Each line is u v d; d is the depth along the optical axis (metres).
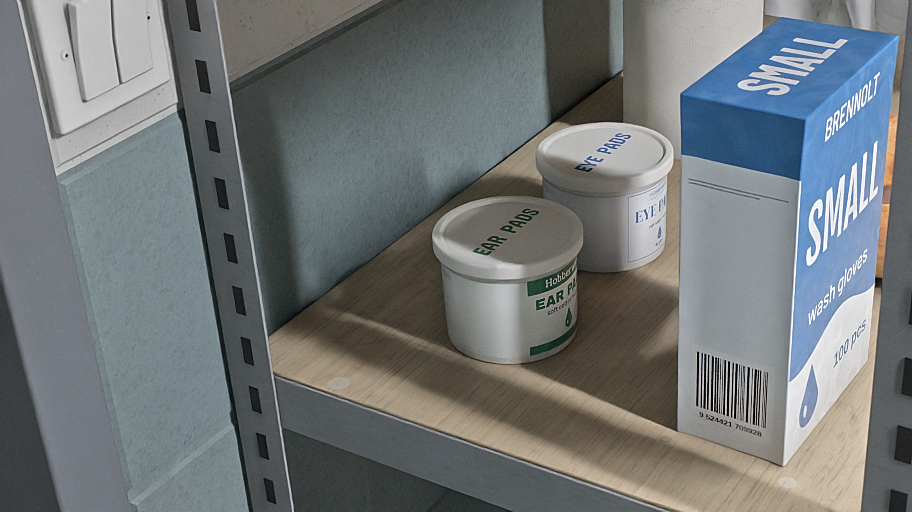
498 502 0.861
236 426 0.975
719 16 1.099
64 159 0.791
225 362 0.950
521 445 0.844
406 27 1.038
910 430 0.672
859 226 0.814
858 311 0.853
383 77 1.028
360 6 0.990
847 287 0.823
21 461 0.846
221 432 0.966
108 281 0.841
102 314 0.843
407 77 1.053
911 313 0.644
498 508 1.339
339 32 0.975
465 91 1.125
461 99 1.123
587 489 0.813
